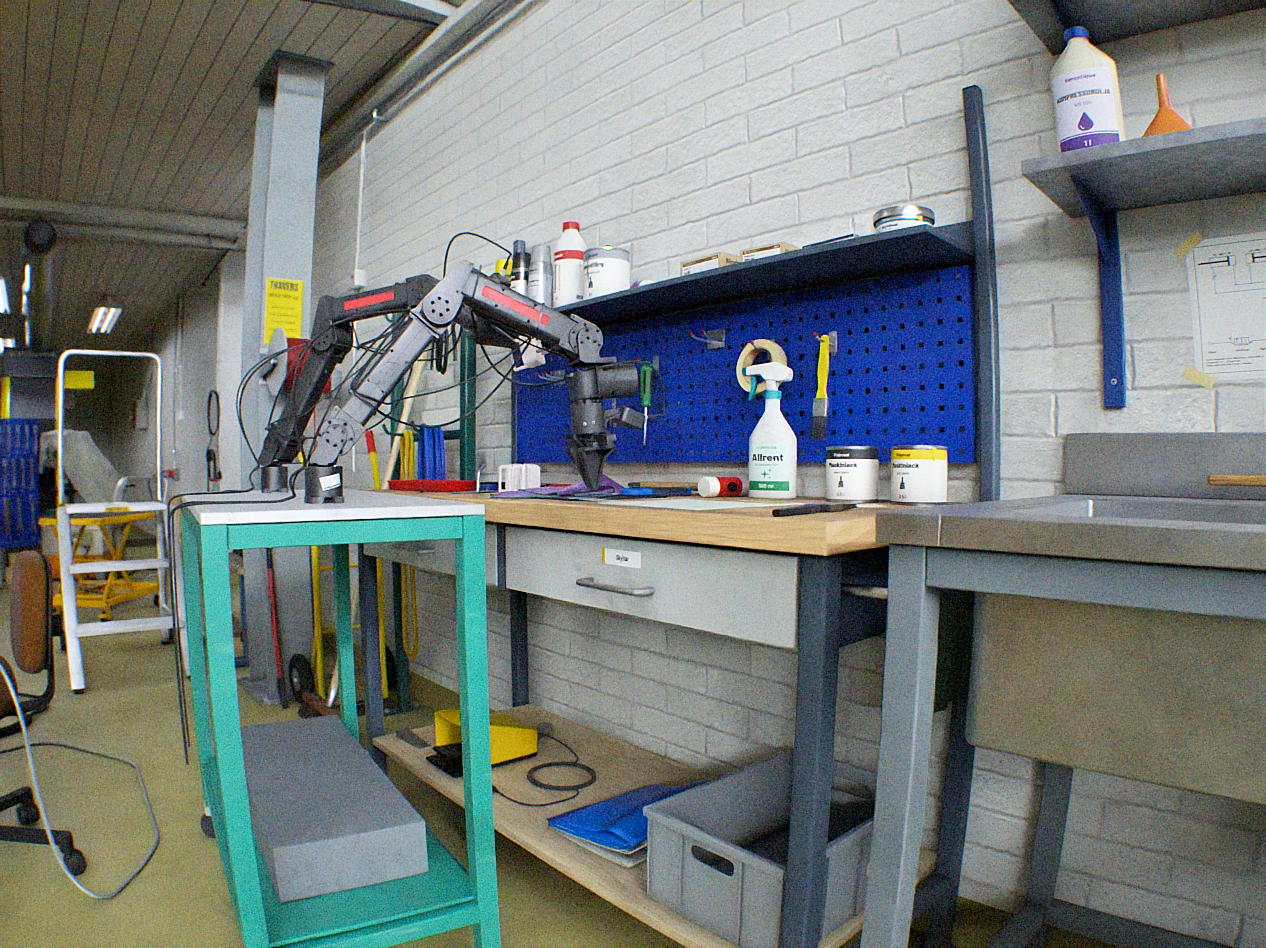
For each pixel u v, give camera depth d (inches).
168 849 63.26
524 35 90.05
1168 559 20.58
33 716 94.35
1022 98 45.84
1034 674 26.48
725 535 38.61
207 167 150.11
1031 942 44.63
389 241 119.58
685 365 68.72
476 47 99.02
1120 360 42.15
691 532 40.37
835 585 36.16
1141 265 41.17
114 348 376.19
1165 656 22.81
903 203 53.59
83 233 172.22
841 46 56.37
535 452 86.43
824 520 34.64
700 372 67.39
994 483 48.07
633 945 53.72
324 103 126.39
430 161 108.90
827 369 55.80
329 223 141.22
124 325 316.31
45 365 291.79
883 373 53.87
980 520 25.41
